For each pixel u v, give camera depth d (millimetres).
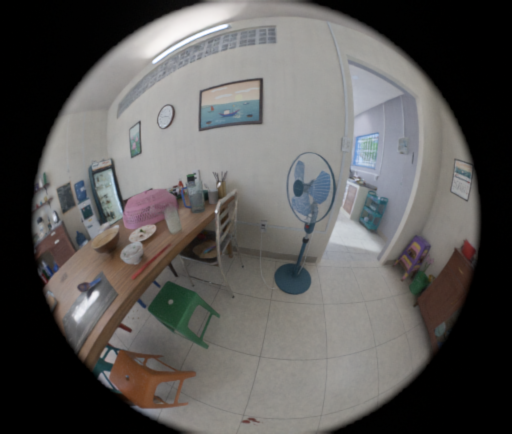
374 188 2001
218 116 824
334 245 1622
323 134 748
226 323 751
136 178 1354
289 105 694
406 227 828
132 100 746
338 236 1826
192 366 390
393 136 1101
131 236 471
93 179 914
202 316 776
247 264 1342
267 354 541
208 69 568
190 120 872
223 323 749
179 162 1109
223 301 928
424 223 686
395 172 1298
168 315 414
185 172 1152
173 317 413
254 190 1102
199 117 836
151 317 634
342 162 799
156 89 661
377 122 1418
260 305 912
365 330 530
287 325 741
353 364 313
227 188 1147
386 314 562
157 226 612
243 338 652
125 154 1185
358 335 518
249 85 645
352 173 2999
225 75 609
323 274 1180
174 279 1060
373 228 1871
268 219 1211
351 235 1841
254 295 1001
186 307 480
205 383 294
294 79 558
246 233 1350
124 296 213
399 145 1024
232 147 953
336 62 337
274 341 631
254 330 713
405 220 811
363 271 1125
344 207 2703
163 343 477
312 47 297
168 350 442
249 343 618
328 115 658
